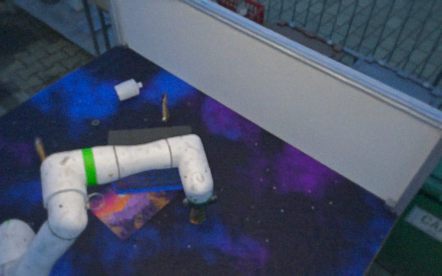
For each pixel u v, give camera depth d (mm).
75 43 3541
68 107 2236
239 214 1839
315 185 1951
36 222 1790
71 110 2222
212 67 2155
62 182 1248
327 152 1969
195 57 2200
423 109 1483
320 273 1676
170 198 1880
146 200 1870
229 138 2125
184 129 1828
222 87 2201
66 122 2166
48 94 2296
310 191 1929
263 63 1891
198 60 2198
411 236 2190
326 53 2401
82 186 1286
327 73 1634
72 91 2317
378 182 1869
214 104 2283
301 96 1858
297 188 1937
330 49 2459
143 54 2525
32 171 1961
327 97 1762
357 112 1706
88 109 2231
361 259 1720
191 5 1916
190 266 1679
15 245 1455
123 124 2168
